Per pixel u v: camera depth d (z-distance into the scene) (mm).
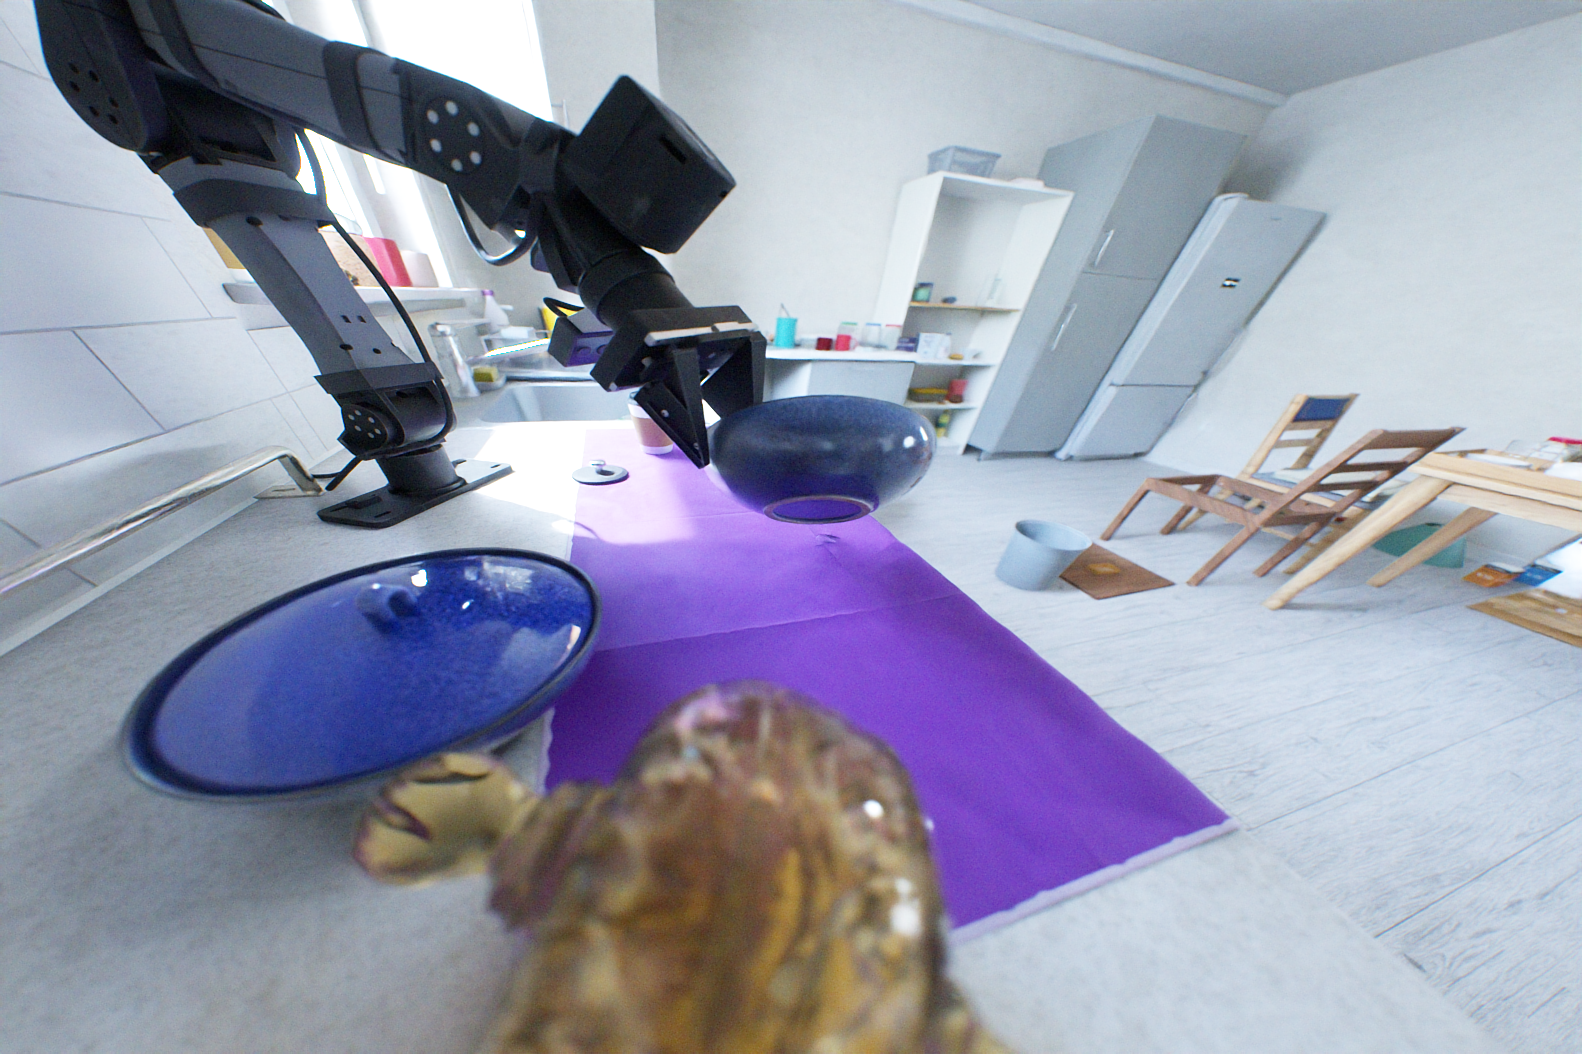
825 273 2464
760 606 337
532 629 217
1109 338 2603
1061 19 1932
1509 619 1668
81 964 147
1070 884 182
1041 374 2647
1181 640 1466
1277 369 2652
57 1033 134
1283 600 1614
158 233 398
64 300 321
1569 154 1781
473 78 993
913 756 231
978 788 217
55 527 297
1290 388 2613
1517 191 1891
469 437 676
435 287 960
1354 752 1108
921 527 2130
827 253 2398
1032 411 2829
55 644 270
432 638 204
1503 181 1917
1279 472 1863
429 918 163
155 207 399
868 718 251
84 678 249
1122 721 1158
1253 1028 148
